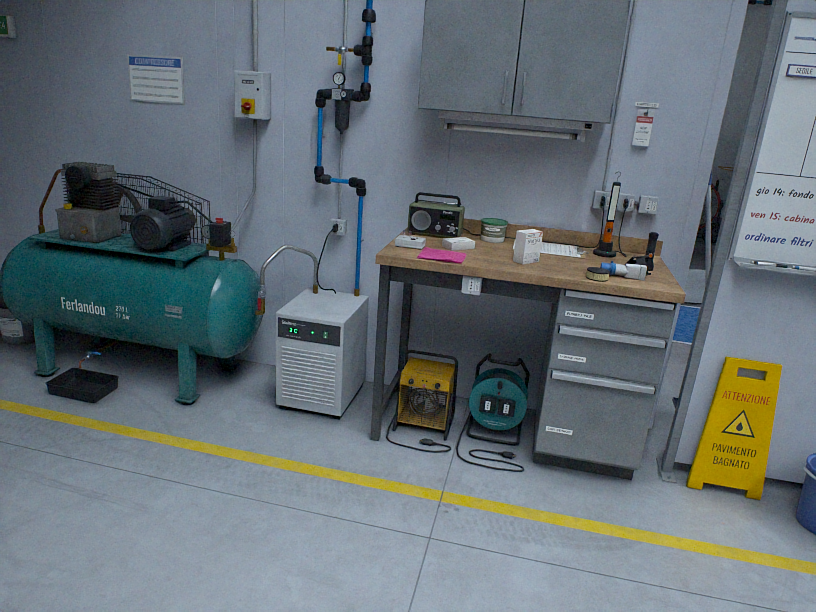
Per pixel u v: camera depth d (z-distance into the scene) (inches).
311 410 115.80
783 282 92.00
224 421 112.57
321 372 112.61
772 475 101.93
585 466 104.52
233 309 111.58
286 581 77.38
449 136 111.49
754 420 97.54
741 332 95.79
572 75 93.82
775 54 82.97
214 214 127.71
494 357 123.16
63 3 120.71
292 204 122.90
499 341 121.83
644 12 98.00
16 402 113.61
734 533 91.65
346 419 116.22
